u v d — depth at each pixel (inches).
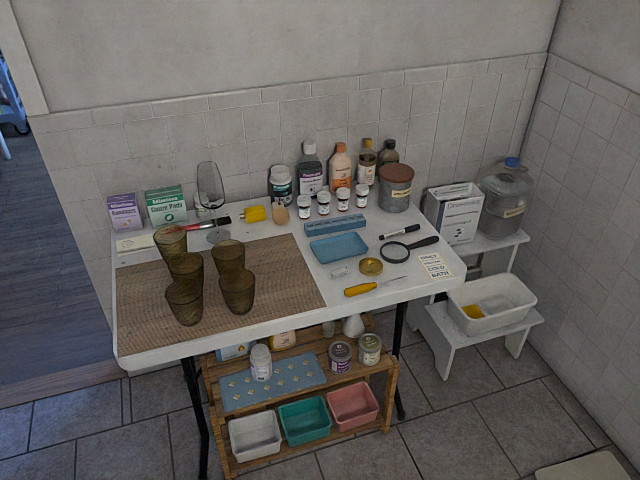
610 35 56.88
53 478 64.45
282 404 69.32
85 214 57.95
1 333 83.29
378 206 62.06
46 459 66.42
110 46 48.60
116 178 56.55
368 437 69.15
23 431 69.55
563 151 66.73
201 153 58.13
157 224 57.99
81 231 59.09
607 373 67.22
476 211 68.26
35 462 66.09
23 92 47.95
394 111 63.36
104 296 65.86
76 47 47.69
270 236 57.22
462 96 65.42
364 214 60.71
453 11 58.20
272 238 56.89
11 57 45.89
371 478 64.70
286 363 59.58
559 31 63.77
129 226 57.54
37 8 44.82
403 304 58.38
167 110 53.80
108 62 49.40
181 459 66.54
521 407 72.99
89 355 79.84
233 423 64.46
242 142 59.02
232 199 63.32
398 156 64.00
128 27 48.12
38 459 66.41
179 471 65.28
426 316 77.60
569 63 62.87
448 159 71.21
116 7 46.79
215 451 67.44
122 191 57.74
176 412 72.00
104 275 63.88
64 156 53.15
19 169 124.66
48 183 119.67
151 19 48.36
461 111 66.83
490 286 75.42
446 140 68.99
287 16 52.38
